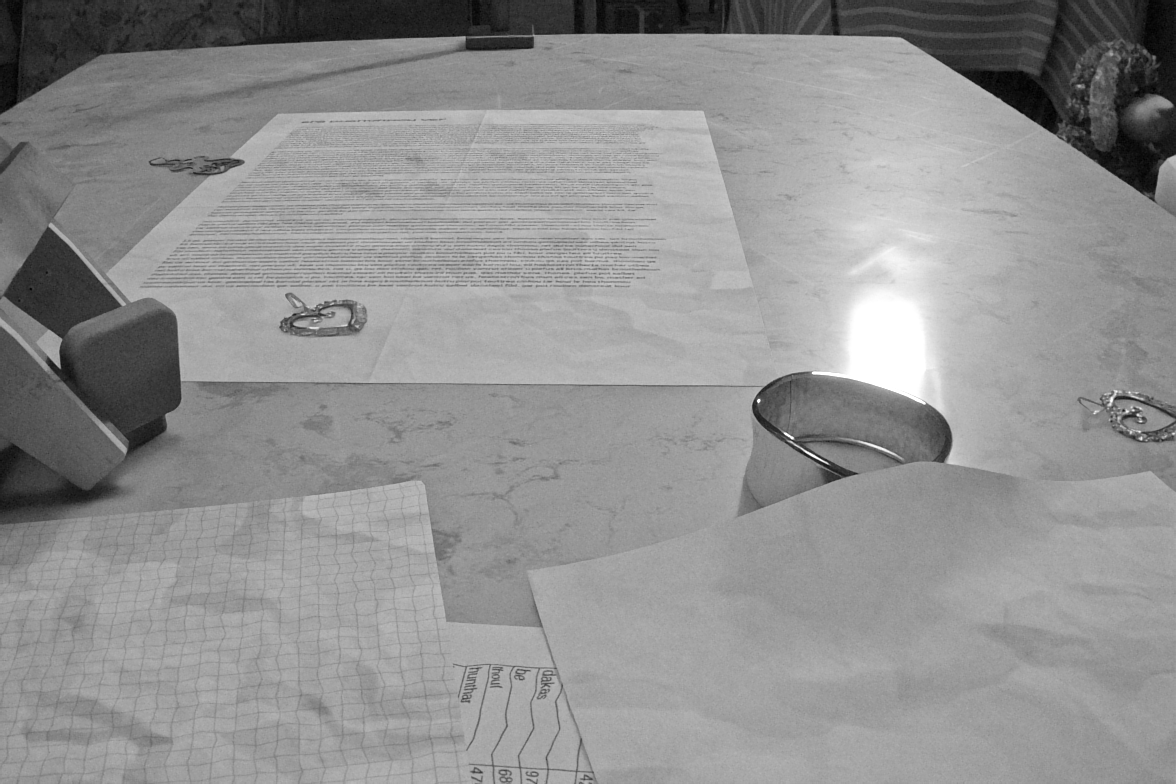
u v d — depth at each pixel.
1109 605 0.298
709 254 0.540
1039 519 0.331
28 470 0.365
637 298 0.493
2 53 2.278
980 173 0.669
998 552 0.314
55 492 0.353
